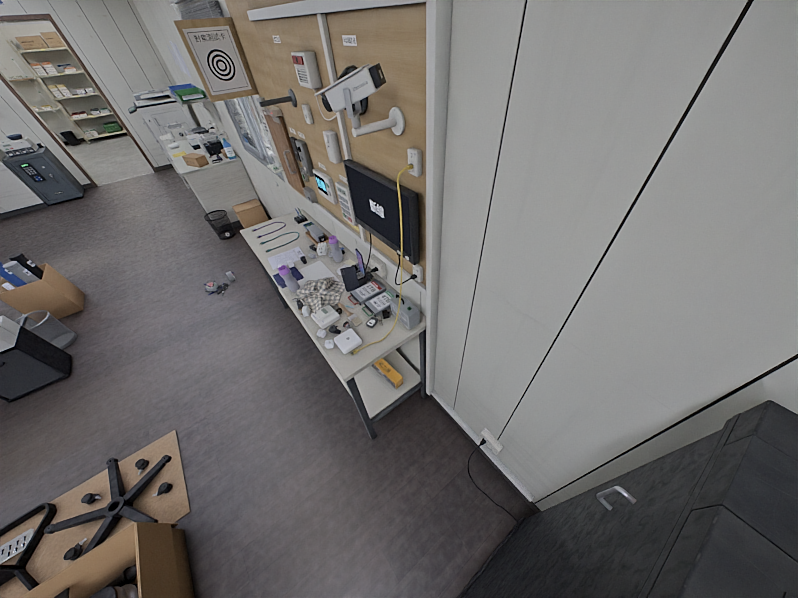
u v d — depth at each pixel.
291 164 1.747
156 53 4.578
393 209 0.964
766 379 0.460
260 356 2.255
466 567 1.341
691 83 0.373
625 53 0.408
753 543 0.289
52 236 3.811
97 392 2.104
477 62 0.584
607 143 0.476
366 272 1.548
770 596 0.263
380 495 1.560
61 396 2.096
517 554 0.956
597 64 0.438
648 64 0.396
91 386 2.142
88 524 1.531
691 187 0.421
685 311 0.504
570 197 0.567
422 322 1.342
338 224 1.606
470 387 1.371
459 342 1.237
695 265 0.462
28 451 1.827
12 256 2.425
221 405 1.980
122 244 3.571
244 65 1.555
